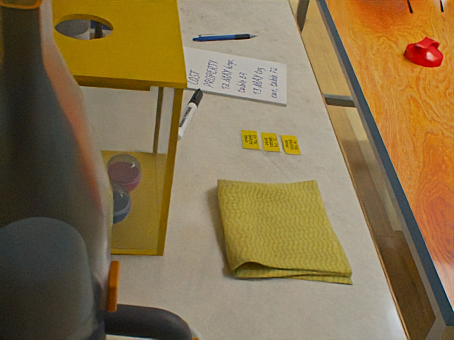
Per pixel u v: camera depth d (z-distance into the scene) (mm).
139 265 728
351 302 733
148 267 728
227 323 681
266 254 761
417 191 1161
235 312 695
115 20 689
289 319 699
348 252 801
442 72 1588
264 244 776
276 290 730
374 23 1777
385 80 1503
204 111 1016
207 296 707
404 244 2196
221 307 697
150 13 717
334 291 743
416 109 1412
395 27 1777
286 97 1081
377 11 1855
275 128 1008
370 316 721
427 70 1584
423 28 1804
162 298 695
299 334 684
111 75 593
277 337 676
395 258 2131
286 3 1439
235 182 847
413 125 1352
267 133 989
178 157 906
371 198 2378
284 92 1094
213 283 724
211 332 668
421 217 1101
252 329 680
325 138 1007
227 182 845
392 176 1216
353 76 1520
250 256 738
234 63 1152
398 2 1943
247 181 886
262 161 931
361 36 1690
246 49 1219
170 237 773
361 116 1464
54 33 643
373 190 2421
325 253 782
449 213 1122
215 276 733
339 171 940
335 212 861
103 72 596
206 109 1022
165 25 698
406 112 1393
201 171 889
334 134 1022
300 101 1090
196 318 680
